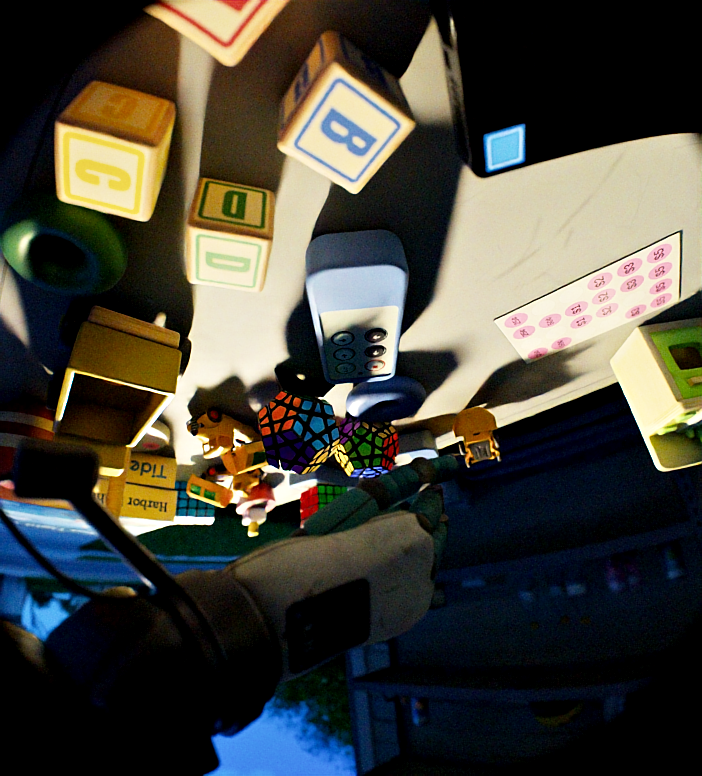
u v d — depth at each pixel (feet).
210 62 0.450
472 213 0.716
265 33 0.428
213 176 0.600
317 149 0.457
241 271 0.623
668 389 1.007
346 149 0.460
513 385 1.401
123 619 0.360
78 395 0.939
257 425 1.427
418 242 0.770
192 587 0.430
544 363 1.274
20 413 1.035
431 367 1.226
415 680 5.121
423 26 0.435
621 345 1.214
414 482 0.690
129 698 0.291
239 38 0.337
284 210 0.675
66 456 0.366
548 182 0.662
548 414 5.047
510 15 0.342
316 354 1.096
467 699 3.970
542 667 4.436
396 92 0.438
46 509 1.306
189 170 0.585
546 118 0.454
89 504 0.387
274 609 0.466
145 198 0.486
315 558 0.520
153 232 0.680
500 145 0.487
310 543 0.541
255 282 0.649
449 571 4.669
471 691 3.975
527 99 0.431
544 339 1.131
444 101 0.528
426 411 1.536
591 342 1.180
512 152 0.497
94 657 0.313
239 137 0.549
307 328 0.985
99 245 0.602
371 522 0.597
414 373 1.250
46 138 0.489
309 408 1.070
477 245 0.790
